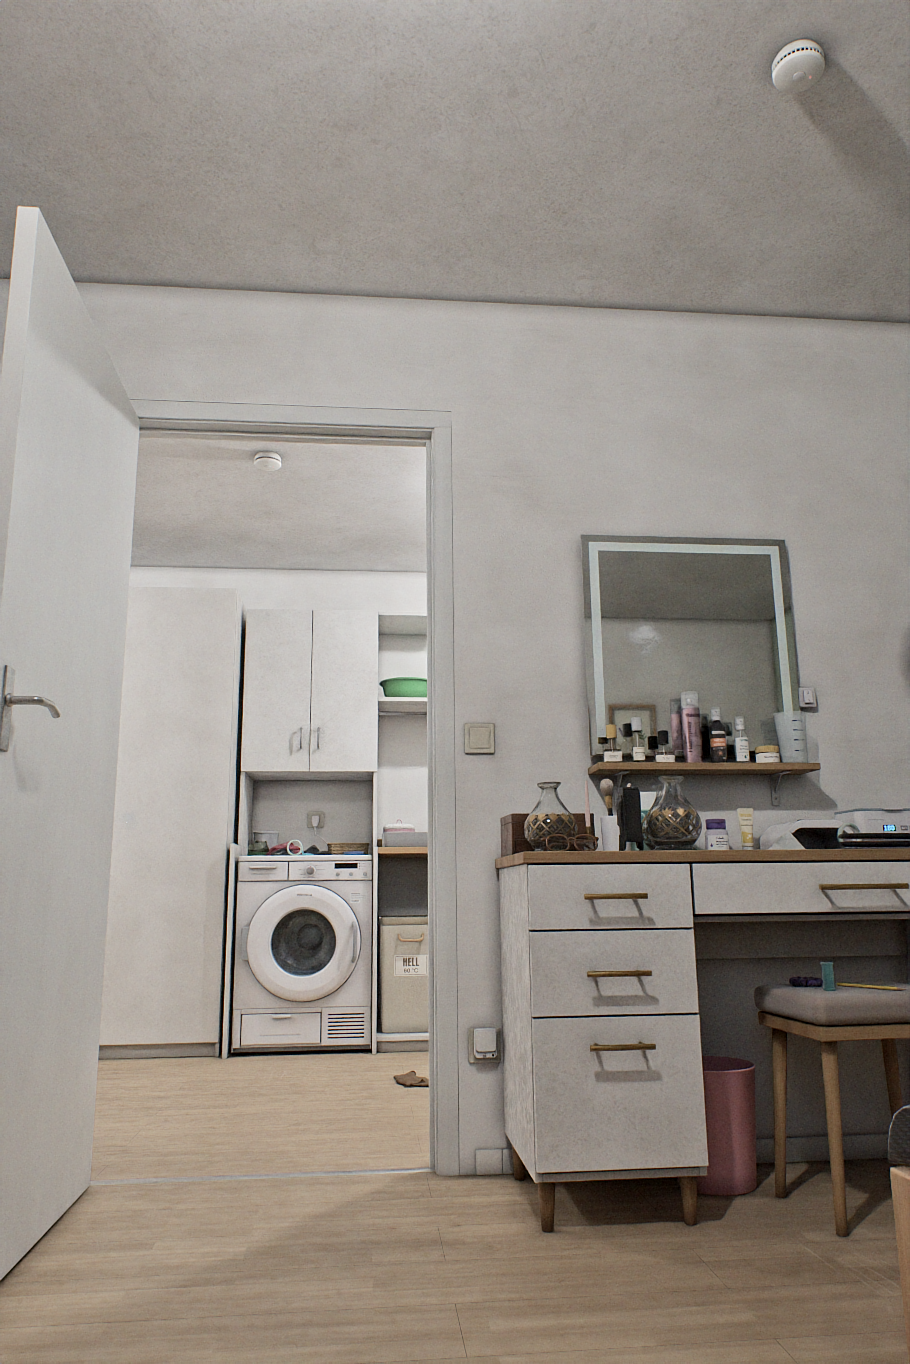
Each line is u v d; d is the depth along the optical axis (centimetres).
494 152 228.5
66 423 203.4
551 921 203.3
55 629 197.5
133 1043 406.7
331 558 503.3
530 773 257.2
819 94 212.9
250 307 278.5
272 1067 383.5
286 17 192.7
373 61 203.1
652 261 268.7
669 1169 196.7
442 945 245.5
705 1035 247.0
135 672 440.5
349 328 280.2
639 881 206.9
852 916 213.8
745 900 208.3
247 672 465.5
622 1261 178.4
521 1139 210.2
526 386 281.8
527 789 256.2
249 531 464.5
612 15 193.1
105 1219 205.1
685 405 285.7
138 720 436.0
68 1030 208.8
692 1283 168.0
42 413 188.3
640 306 289.4
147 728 435.6
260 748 458.2
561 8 191.4
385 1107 309.3
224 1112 304.9
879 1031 199.2
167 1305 161.6
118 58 201.6
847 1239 188.2
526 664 263.6
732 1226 196.2
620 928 204.5
